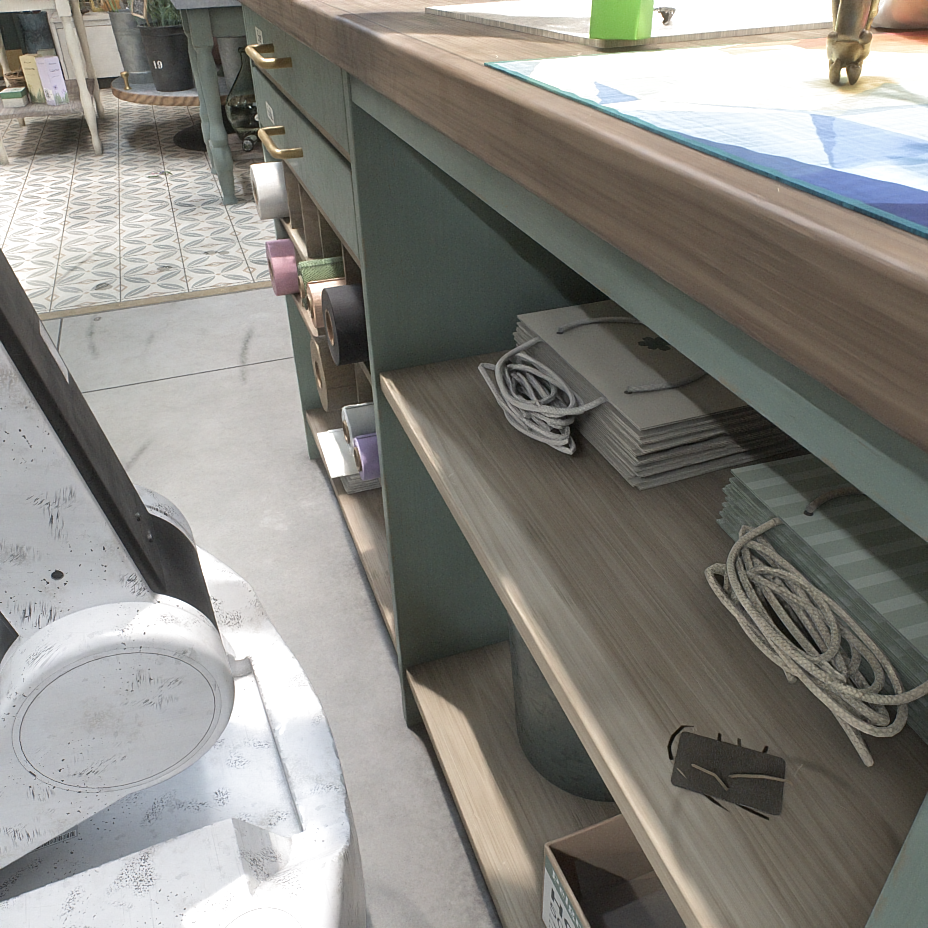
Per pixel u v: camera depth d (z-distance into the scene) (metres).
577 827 0.918
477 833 0.915
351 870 0.669
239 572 1.472
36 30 5.664
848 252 0.182
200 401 1.993
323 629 1.350
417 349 0.878
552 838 0.908
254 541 1.544
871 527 0.565
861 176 0.219
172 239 3.001
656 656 0.537
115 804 0.750
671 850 0.426
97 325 2.380
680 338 0.304
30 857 0.708
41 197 3.504
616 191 0.272
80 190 3.579
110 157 4.065
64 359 2.201
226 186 3.305
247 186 3.565
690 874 0.415
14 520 0.508
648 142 0.260
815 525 0.567
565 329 0.810
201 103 3.589
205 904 0.592
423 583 1.052
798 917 0.396
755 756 0.471
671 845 0.428
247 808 0.744
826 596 0.529
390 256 0.815
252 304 2.482
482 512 0.669
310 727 0.790
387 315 0.847
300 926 0.578
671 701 0.506
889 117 0.278
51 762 0.568
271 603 1.404
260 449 1.808
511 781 0.969
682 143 0.257
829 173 0.222
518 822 0.925
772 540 0.585
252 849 0.641
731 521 0.637
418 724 1.188
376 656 1.299
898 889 0.247
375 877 1.001
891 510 0.222
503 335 0.904
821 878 0.412
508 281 0.872
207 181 3.648
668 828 0.436
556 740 0.909
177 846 0.630
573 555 0.622
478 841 0.907
